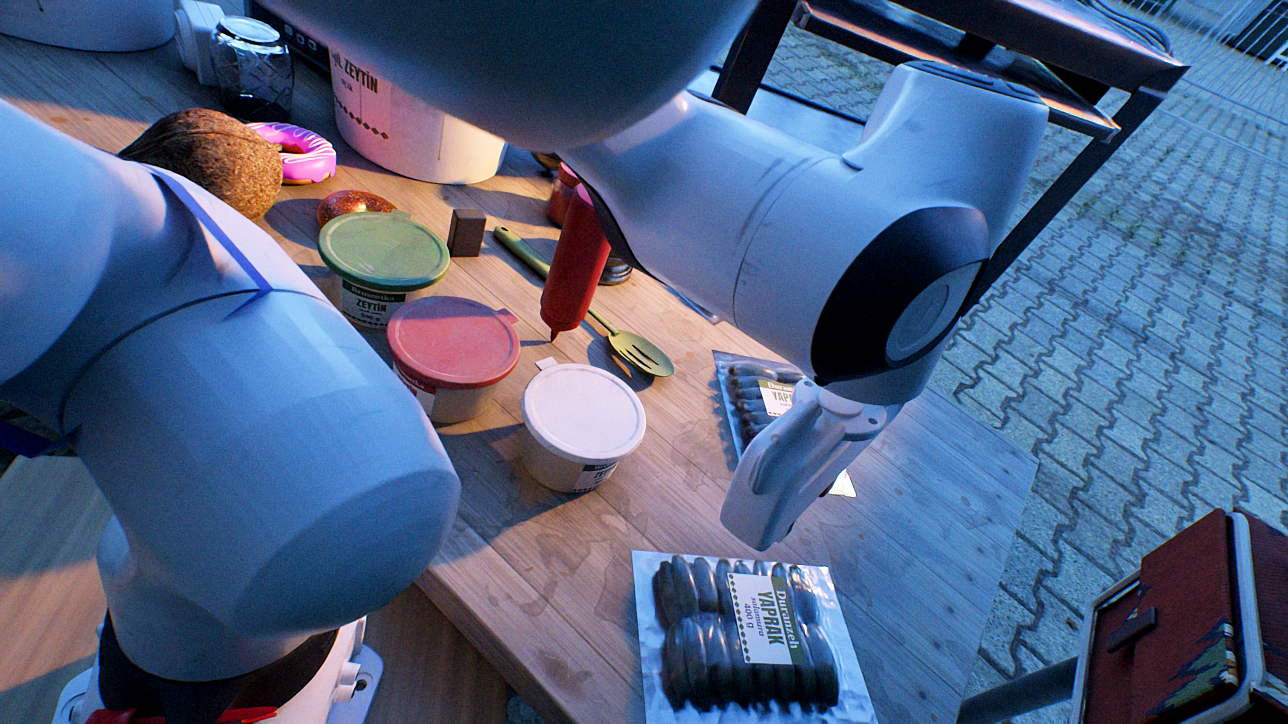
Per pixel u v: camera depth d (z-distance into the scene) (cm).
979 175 31.0
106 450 26.8
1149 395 275.4
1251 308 393.9
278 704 43.9
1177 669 50.8
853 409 45.3
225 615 25.8
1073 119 110.3
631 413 67.7
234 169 70.8
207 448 25.5
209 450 25.4
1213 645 49.3
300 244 78.6
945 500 87.5
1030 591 173.3
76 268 20.7
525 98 11.9
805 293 28.1
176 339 27.4
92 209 21.4
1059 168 480.1
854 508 80.5
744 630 59.8
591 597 60.5
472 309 70.1
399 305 71.7
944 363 239.0
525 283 88.0
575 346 82.9
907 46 105.1
